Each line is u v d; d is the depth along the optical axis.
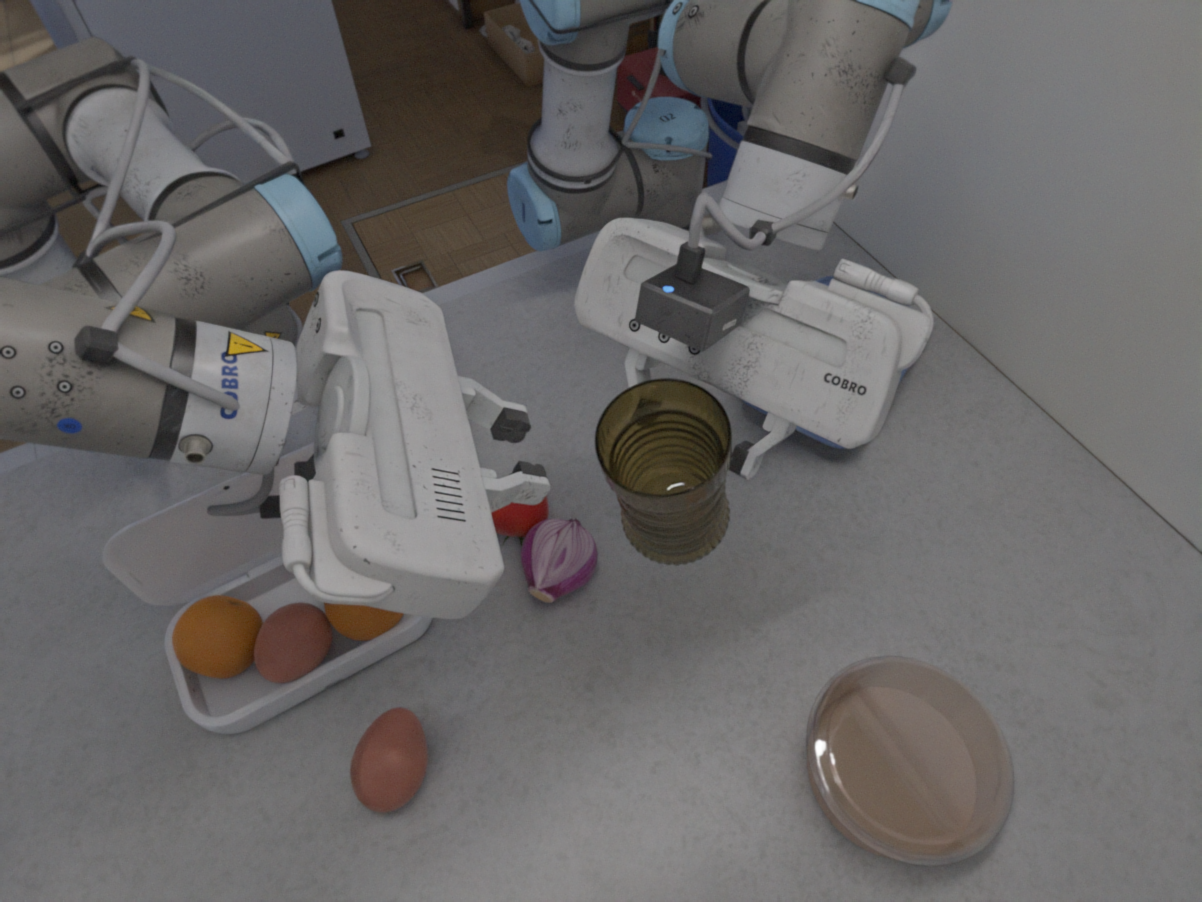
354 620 0.654
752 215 0.419
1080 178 0.716
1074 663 0.701
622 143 0.781
